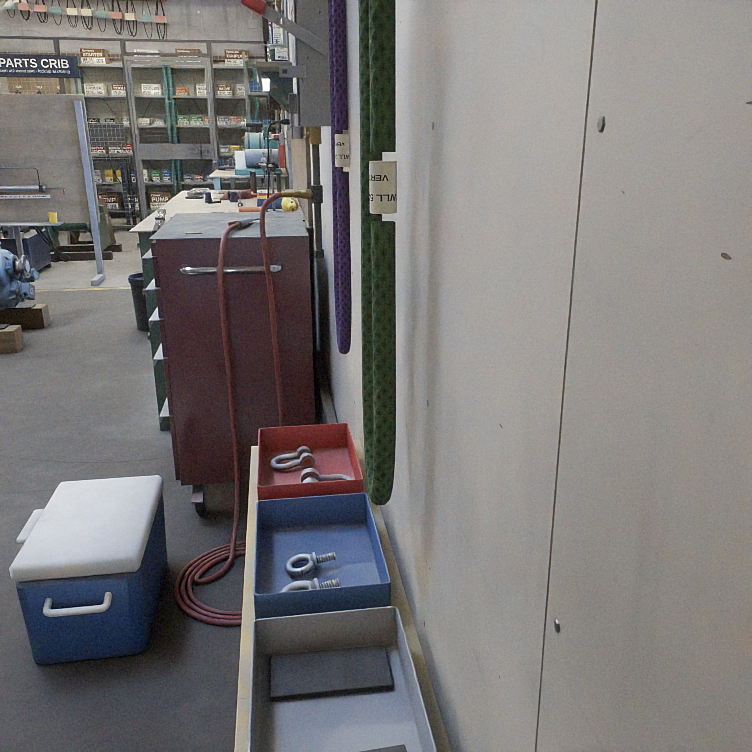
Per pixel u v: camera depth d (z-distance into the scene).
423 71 0.788
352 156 1.501
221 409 2.428
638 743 0.371
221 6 10.736
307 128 2.990
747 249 0.265
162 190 11.407
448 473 0.766
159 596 2.136
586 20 0.387
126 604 1.856
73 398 3.726
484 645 0.657
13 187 6.252
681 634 0.324
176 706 1.747
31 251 6.670
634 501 0.360
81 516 2.000
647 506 0.347
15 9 10.302
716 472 0.291
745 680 0.280
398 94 0.944
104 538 1.892
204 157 9.459
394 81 0.757
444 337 0.752
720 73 0.276
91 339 4.761
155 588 2.067
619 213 0.360
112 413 3.528
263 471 1.478
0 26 10.422
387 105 0.757
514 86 0.503
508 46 0.511
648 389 0.340
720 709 0.298
